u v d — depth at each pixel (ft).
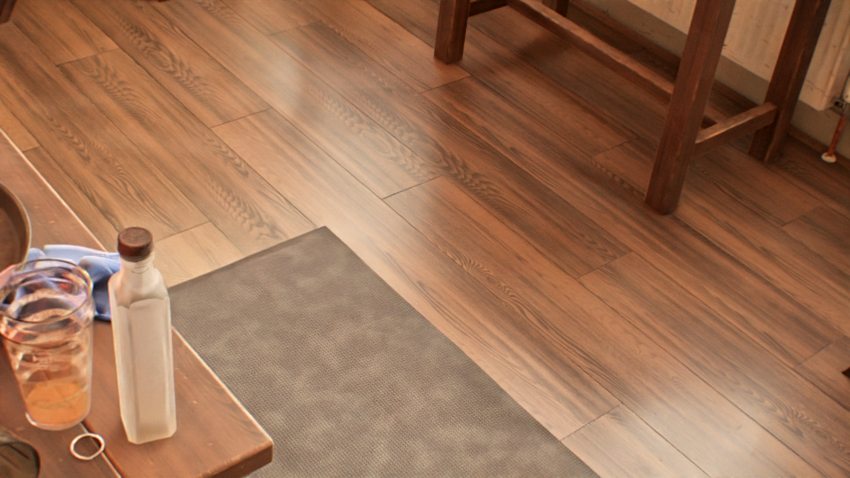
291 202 8.676
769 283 8.505
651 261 8.565
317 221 8.530
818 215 9.250
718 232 8.932
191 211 8.470
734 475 7.014
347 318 7.738
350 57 10.425
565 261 8.462
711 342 7.935
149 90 9.672
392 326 7.722
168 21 10.605
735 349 7.904
